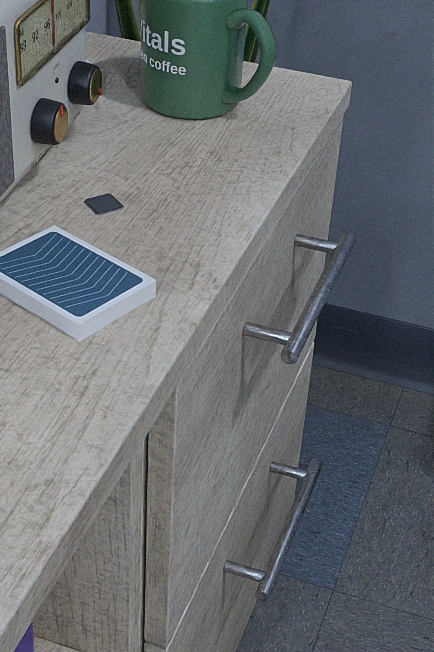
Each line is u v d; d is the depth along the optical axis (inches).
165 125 33.66
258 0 43.46
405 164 54.98
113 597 29.18
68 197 29.87
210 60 32.84
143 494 27.82
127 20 44.81
